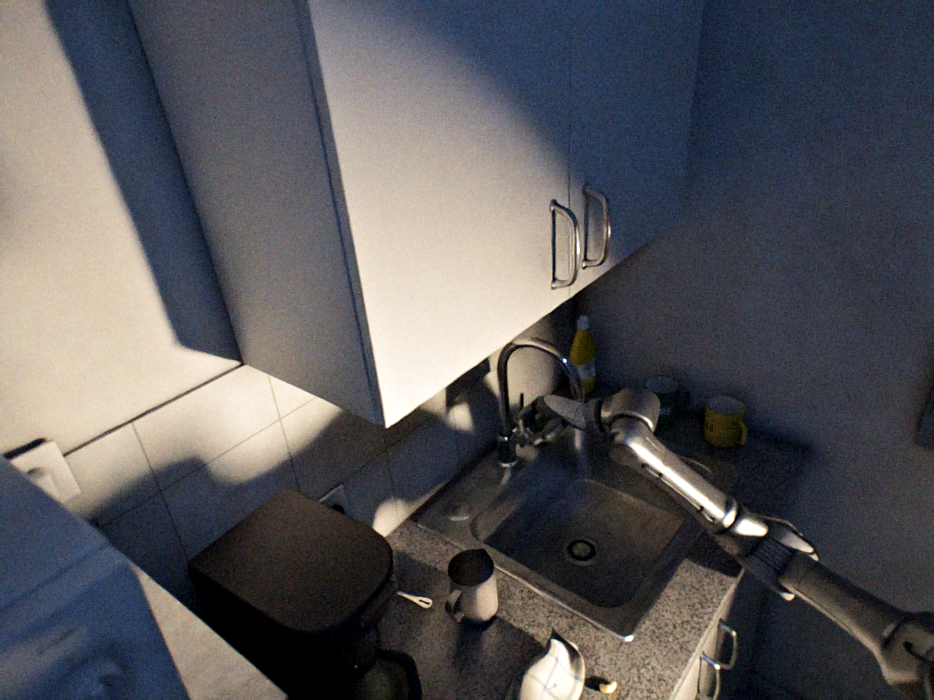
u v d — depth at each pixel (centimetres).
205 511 102.0
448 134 78.0
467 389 147.8
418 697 98.9
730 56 128.7
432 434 142.1
